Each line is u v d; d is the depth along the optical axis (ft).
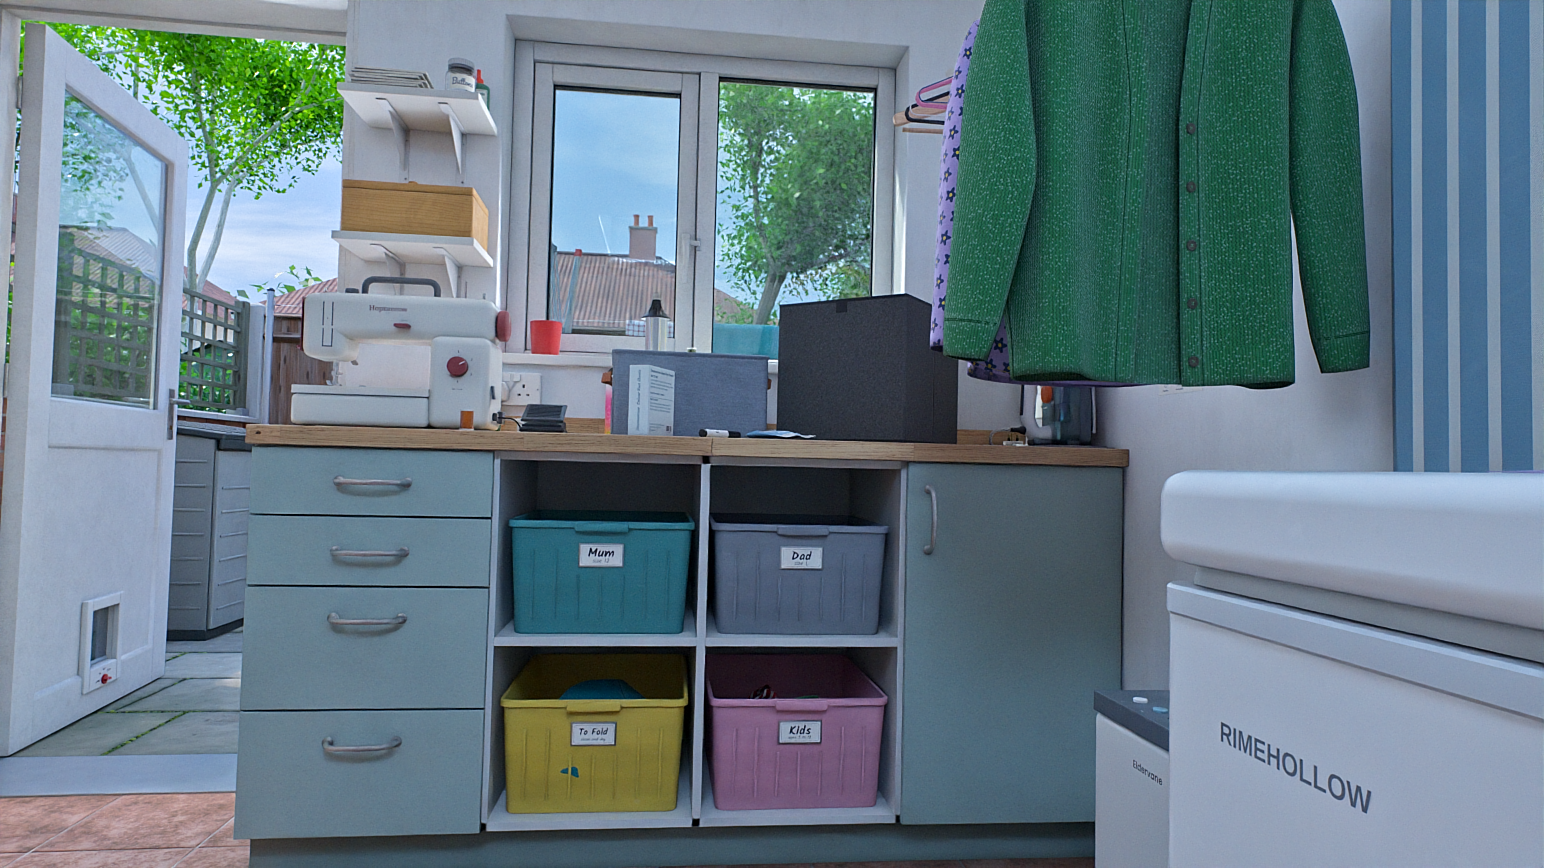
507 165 8.073
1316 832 1.391
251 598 5.692
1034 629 6.254
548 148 8.310
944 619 6.185
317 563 5.742
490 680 5.901
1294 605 1.498
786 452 6.048
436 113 7.299
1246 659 1.565
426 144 7.703
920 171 8.182
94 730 8.914
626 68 8.429
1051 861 6.395
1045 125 3.841
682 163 8.444
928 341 6.738
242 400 19.239
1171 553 1.798
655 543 6.136
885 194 8.613
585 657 7.478
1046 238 3.793
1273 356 3.838
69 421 8.808
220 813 6.904
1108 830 4.480
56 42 8.421
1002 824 6.421
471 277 7.711
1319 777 1.387
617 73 8.402
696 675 6.050
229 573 13.768
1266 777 1.507
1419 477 1.236
